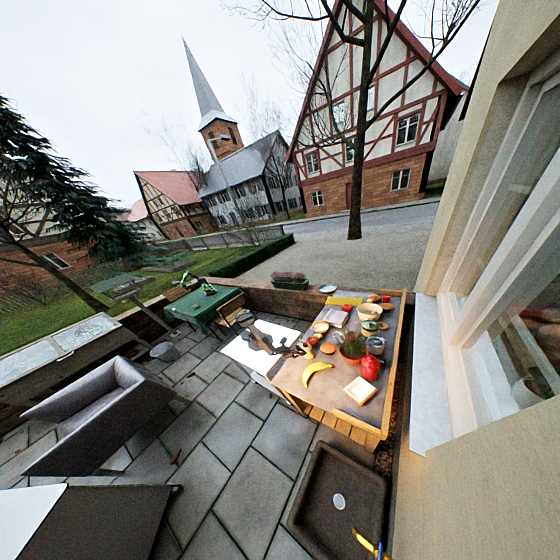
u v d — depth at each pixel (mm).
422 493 494
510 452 227
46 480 1400
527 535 184
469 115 917
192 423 1558
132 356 2379
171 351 2319
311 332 1256
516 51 475
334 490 986
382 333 1111
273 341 1306
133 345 2699
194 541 976
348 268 3856
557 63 422
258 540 935
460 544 287
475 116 783
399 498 732
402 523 621
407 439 807
